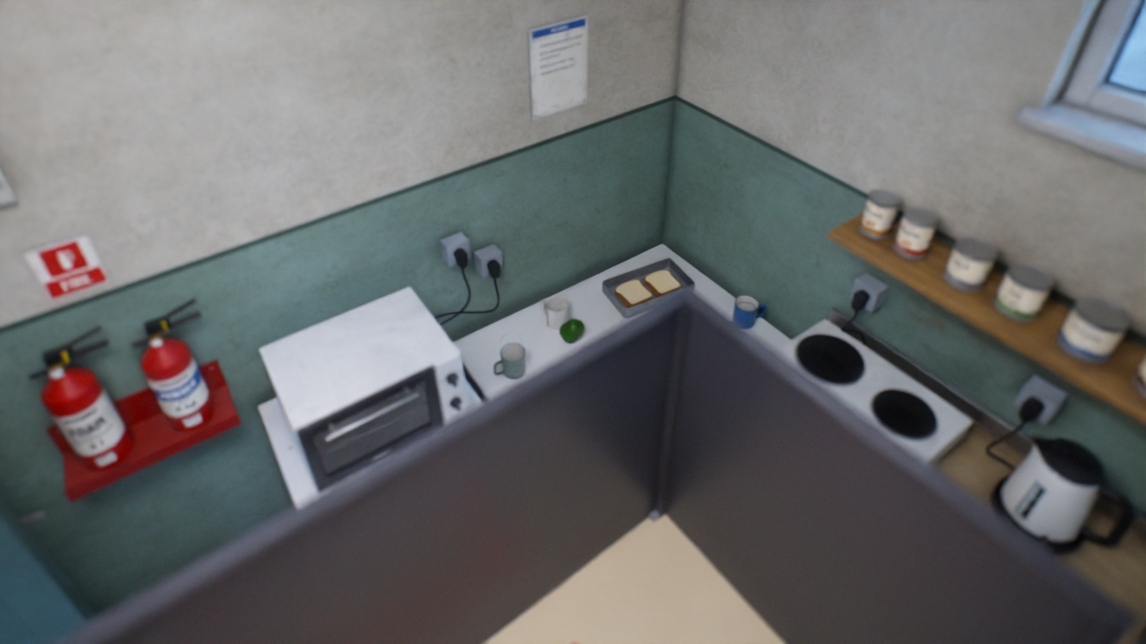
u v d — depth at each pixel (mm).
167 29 1427
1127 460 1538
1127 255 1404
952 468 1703
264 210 1738
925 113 1671
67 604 1606
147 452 1725
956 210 1685
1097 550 1528
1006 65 1480
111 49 1385
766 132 2130
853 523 1181
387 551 1138
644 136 2442
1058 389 1614
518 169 2170
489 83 1957
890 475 1072
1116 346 1435
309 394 1676
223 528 2150
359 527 1065
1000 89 1506
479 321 2391
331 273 1944
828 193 2003
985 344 1736
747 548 1488
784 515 1336
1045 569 882
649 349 1361
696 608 1559
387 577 1171
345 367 1748
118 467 1677
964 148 1617
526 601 1540
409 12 1719
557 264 2490
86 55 1365
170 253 1648
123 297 1632
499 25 1887
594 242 2553
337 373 1732
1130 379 1361
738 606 1561
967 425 1724
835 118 1897
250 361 1922
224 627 982
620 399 1382
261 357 1937
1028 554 895
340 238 1908
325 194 1818
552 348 2284
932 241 1745
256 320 1872
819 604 1342
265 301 1861
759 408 1286
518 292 2438
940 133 1655
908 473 1014
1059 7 1363
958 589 1038
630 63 2238
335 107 1722
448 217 2096
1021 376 1682
